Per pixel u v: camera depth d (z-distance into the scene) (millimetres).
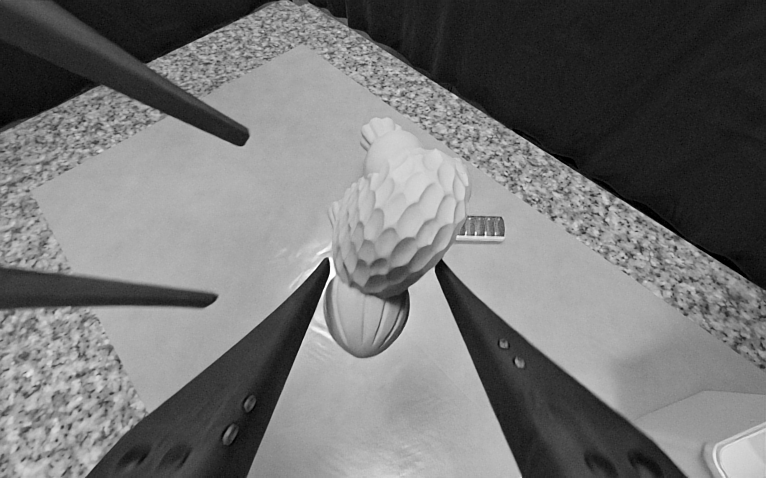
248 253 543
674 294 506
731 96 396
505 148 652
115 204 592
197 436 54
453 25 619
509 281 517
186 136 672
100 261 538
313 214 579
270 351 79
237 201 594
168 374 455
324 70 772
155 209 586
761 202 440
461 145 657
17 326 489
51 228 569
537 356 75
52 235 563
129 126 688
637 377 449
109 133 679
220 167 632
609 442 52
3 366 462
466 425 423
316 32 848
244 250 546
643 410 430
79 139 671
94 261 538
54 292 62
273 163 636
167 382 450
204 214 581
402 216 114
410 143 125
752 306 496
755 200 445
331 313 149
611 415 57
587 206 585
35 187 613
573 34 481
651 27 406
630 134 509
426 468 401
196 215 580
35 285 60
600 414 57
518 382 67
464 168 139
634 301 500
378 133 136
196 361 463
